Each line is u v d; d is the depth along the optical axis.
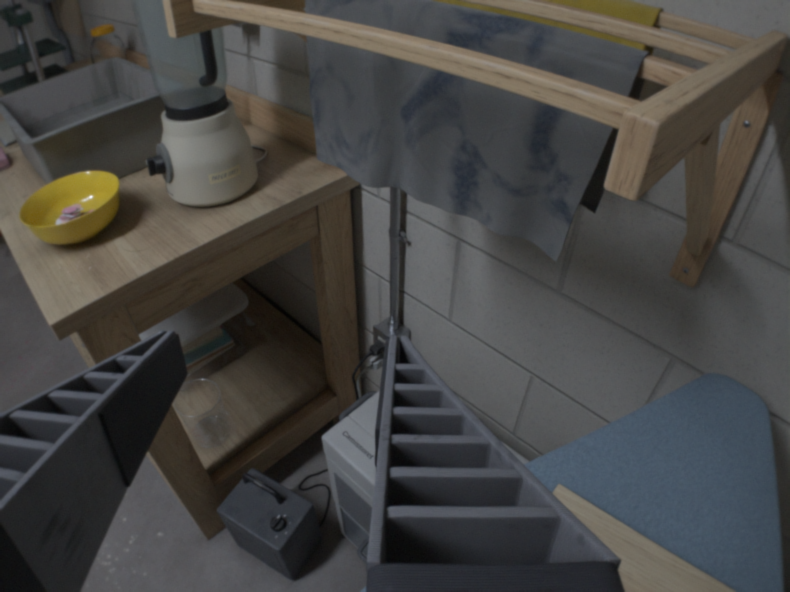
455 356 1.084
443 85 0.401
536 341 0.886
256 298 1.671
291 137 1.076
